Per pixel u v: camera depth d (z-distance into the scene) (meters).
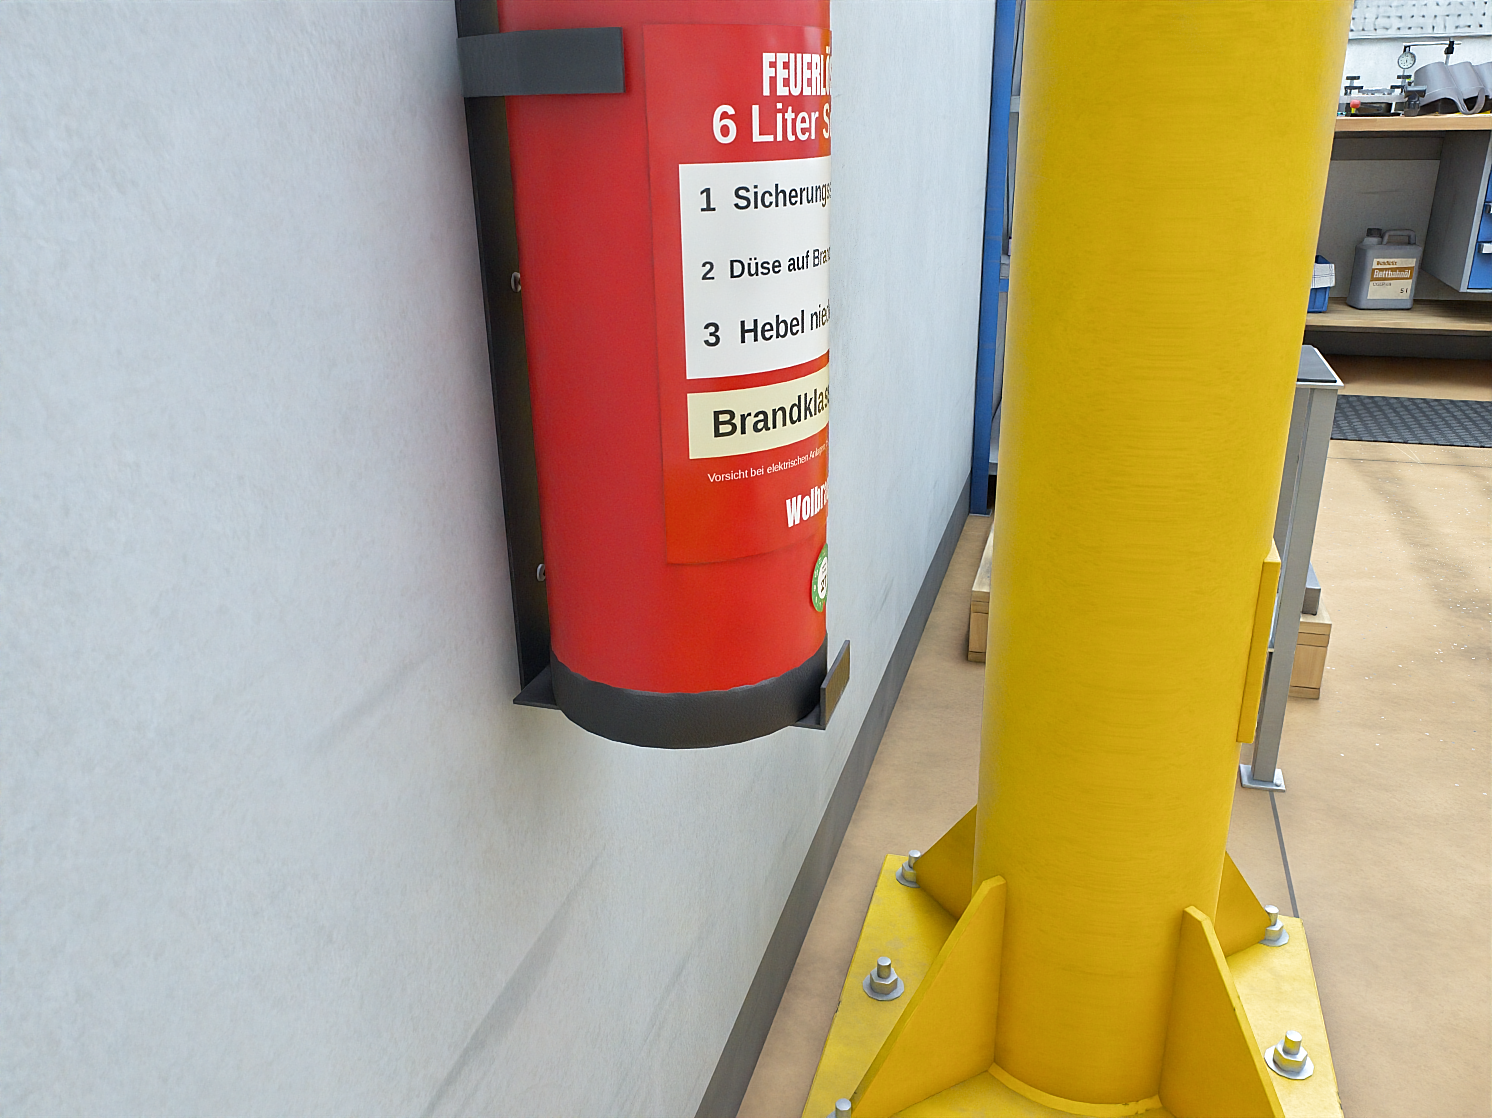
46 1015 0.366
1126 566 0.983
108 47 0.356
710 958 1.075
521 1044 0.701
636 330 0.517
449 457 0.564
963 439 2.716
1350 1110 1.214
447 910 0.601
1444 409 3.855
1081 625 1.017
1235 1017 1.081
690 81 0.480
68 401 0.353
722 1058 1.146
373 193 0.489
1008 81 2.605
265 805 0.457
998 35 2.579
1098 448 0.960
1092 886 1.097
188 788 0.416
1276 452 0.980
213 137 0.400
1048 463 0.995
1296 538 1.650
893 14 1.500
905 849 1.650
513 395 0.615
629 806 0.840
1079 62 0.883
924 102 1.786
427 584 0.556
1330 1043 1.300
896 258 1.674
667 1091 0.985
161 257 0.383
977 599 2.154
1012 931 1.168
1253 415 0.943
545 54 0.476
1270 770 1.779
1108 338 0.928
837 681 0.631
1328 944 1.451
